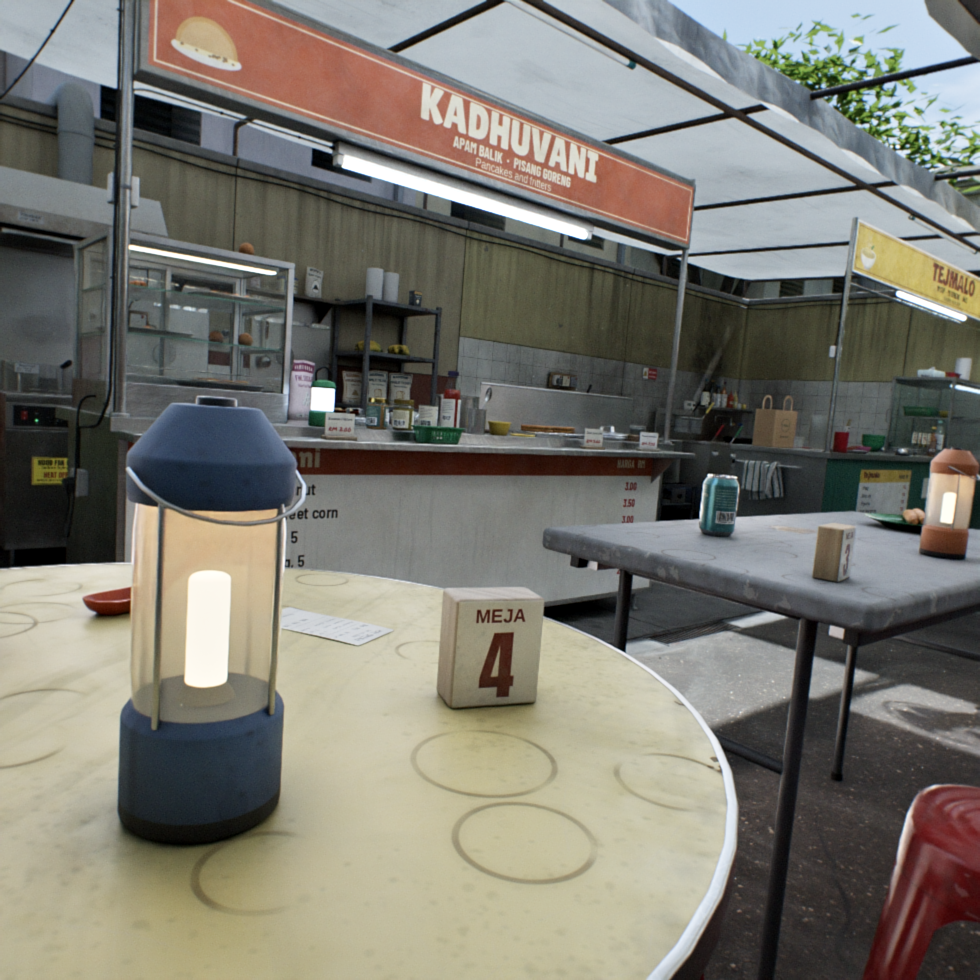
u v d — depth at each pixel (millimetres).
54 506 3729
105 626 654
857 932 1484
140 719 349
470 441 2976
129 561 2246
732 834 394
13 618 656
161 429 340
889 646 3567
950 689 3005
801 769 2187
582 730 512
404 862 349
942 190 4386
